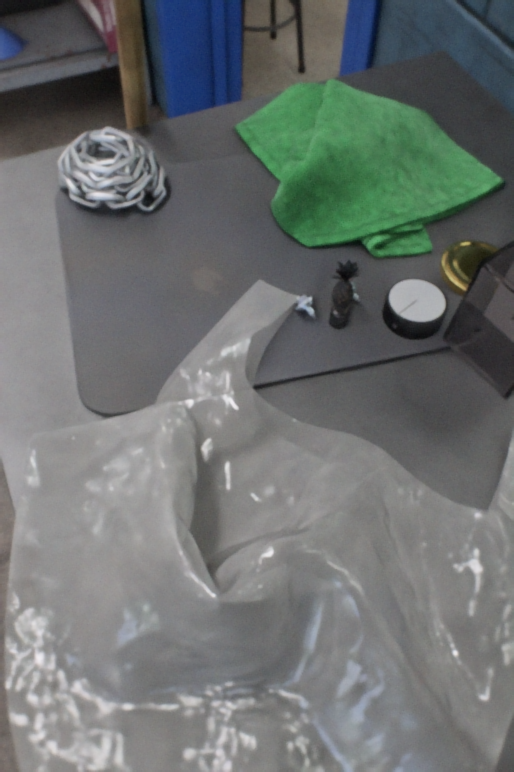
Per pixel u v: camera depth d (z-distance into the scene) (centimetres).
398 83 75.2
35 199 63.9
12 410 50.7
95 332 54.4
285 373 52.4
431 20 79.8
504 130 70.6
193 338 54.2
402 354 53.5
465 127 70.9
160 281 57.6
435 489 47.5
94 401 50.7
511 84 71.2
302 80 228.3
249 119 68.9
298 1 211.3
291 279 57.9
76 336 54.2
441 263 57.9
